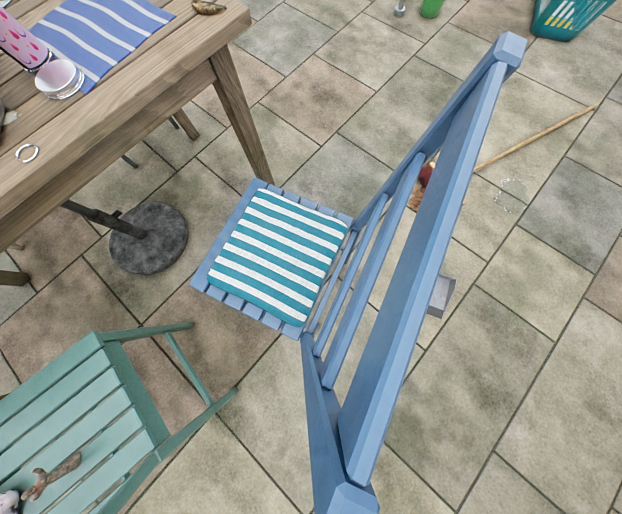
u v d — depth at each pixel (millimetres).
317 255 541
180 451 863
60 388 515
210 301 1009
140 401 532
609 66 1276
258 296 517
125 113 375
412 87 1294
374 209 414
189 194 1163
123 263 1022
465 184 141
